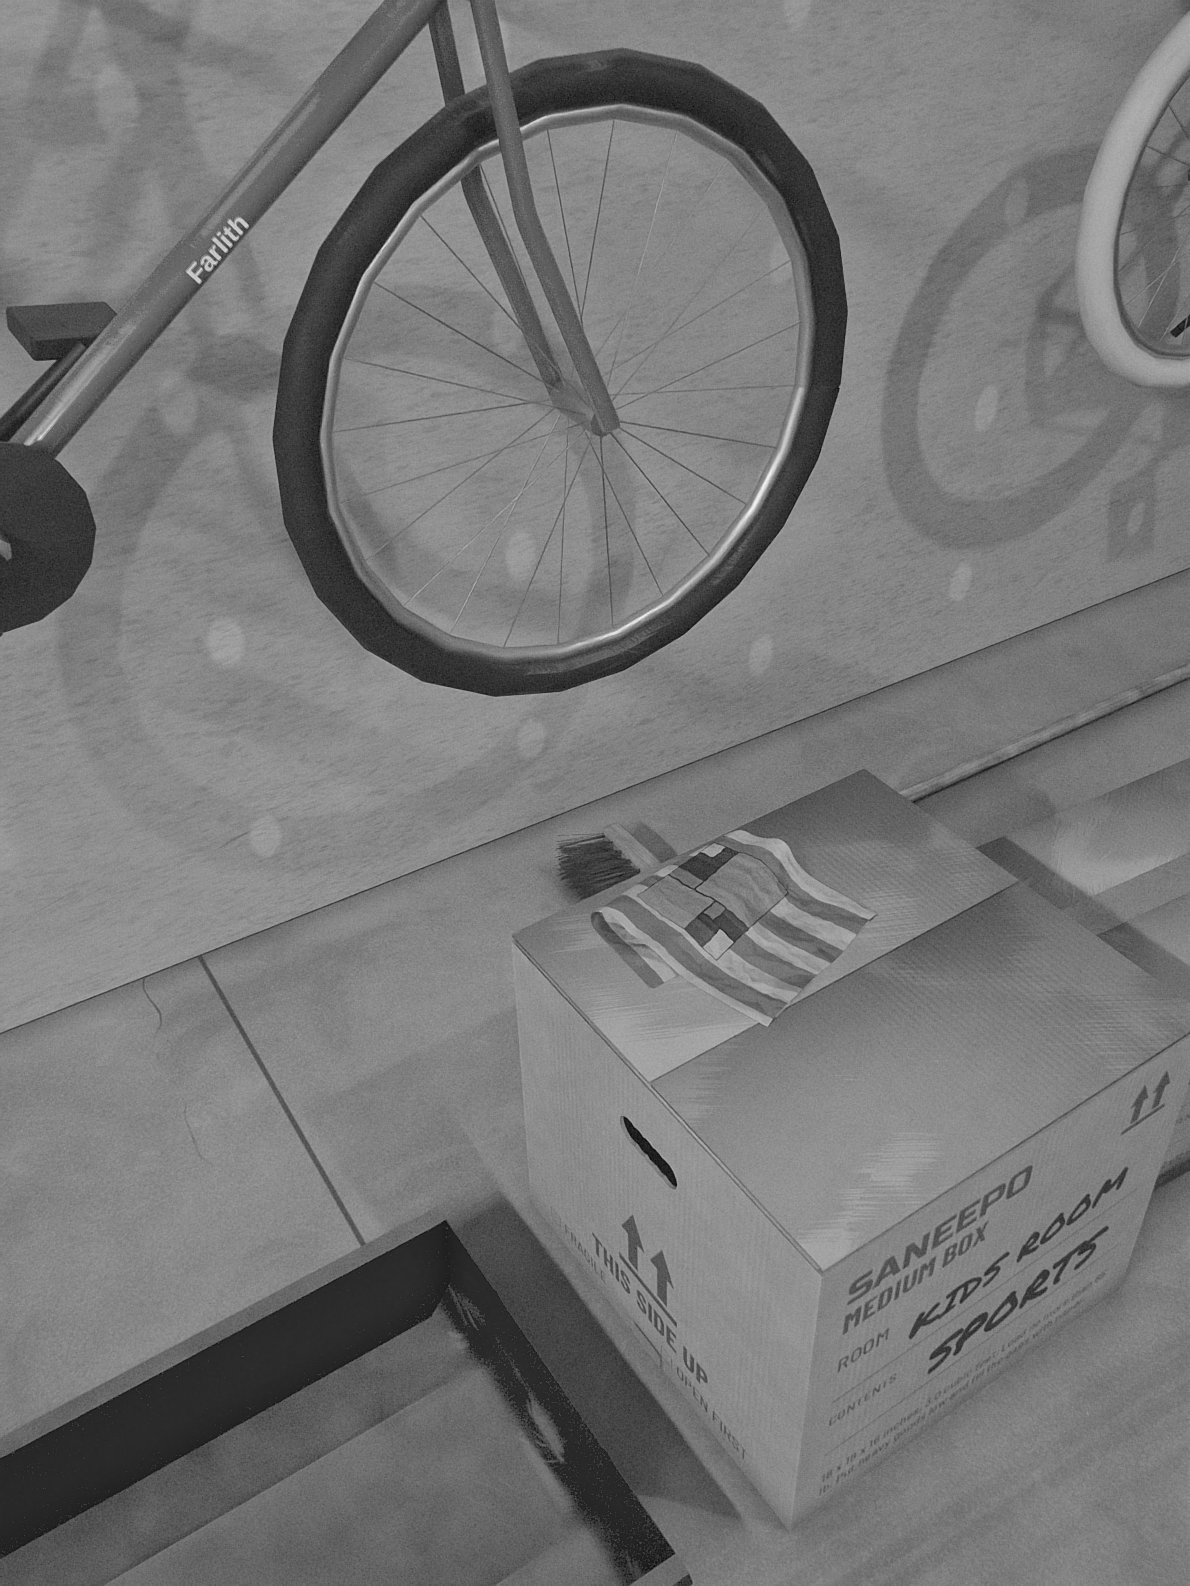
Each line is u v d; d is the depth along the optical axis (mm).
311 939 2074
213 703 1855
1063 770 2338
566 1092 1496
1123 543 2668
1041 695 2499
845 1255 1174
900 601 2434
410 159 1273
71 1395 1548
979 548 2467
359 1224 1705
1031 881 1668
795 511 2203
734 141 1438
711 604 1730
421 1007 1969
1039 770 2339
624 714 2240
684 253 1868
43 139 1425
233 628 1814
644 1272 1495
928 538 2388
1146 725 2426
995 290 2179
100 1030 1949
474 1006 1968
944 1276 1312
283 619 1844
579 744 2224
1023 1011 1372
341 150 1578
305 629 1868
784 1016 1374
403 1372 1553
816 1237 1187
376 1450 1488
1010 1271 1399
